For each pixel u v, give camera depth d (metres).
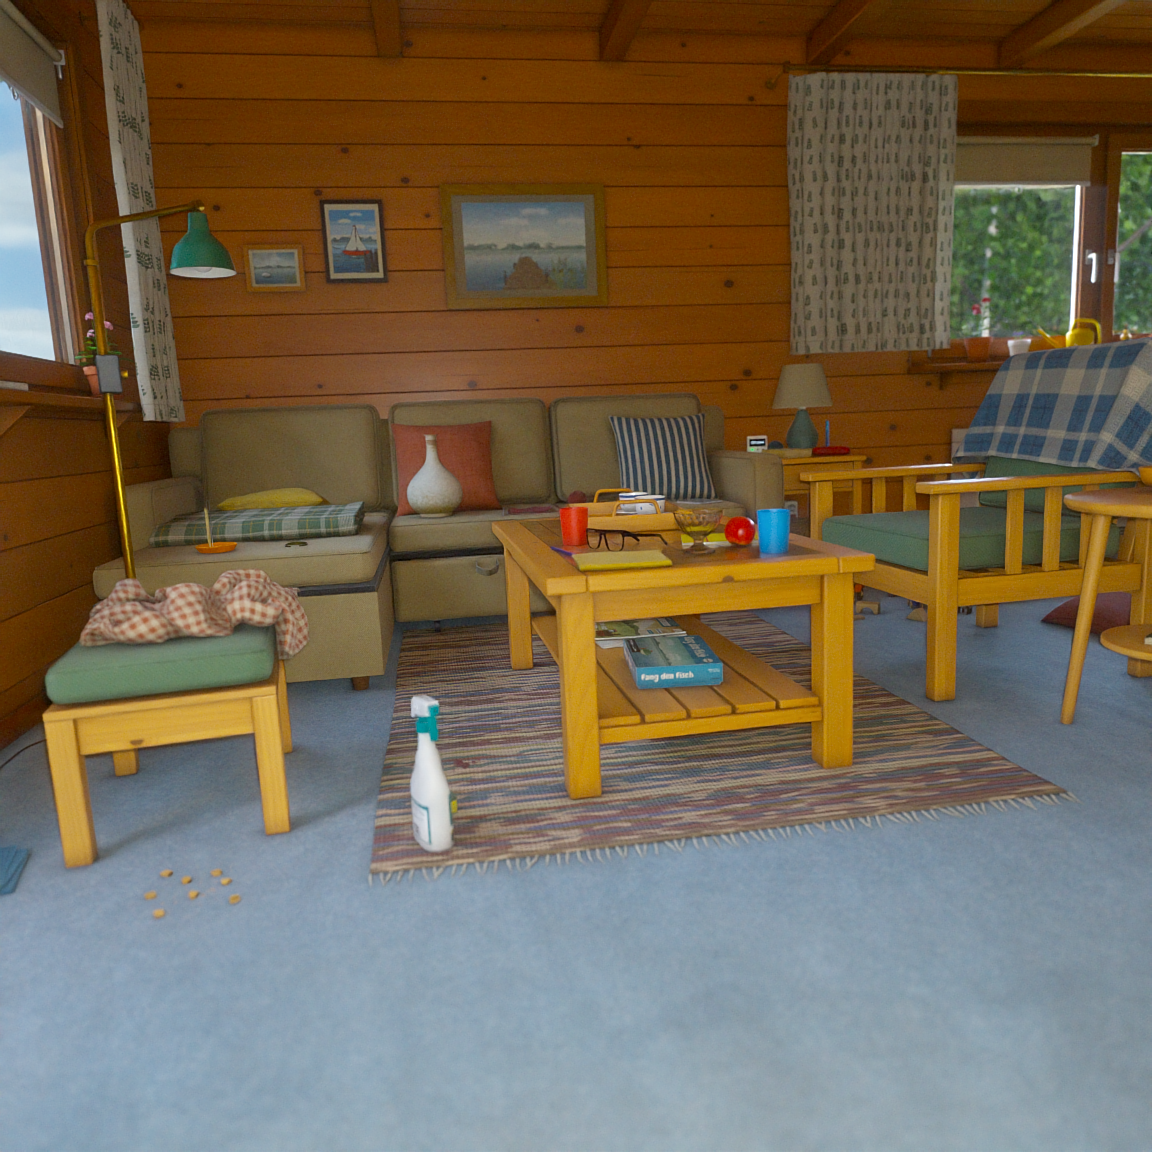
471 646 3.055
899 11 3.826
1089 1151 0.886
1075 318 4.504
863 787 1.761
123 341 3.350
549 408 3.807
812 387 3.919
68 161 3.037
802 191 3.961
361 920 1.368
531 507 3.442
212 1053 1.085
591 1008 1.137
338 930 1.343
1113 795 1.689
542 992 1.174
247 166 3.754
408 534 3.186
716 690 1.930
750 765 1.901
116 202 3.379
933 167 4.010
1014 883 1.392
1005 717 2.142
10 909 1.447
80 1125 0.979
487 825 1.663
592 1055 1.052
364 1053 1.073
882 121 3.940
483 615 3.270
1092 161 4.377
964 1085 0.980
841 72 3.891
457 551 3.254
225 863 1.573
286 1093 1.013
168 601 1.714
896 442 4.407
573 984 1.188
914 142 3.987
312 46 3.724
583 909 1.372
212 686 1.617
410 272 3.922
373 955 1.275
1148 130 4.420
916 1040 1.054
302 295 3.866
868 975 1.180
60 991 1.222
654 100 3.976
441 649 3.028
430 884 1.468
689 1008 1.129
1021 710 2.186
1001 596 2.283
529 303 4.010
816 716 1.842
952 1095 0.967
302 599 2.488
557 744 2.074
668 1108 0.966
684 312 4.142
